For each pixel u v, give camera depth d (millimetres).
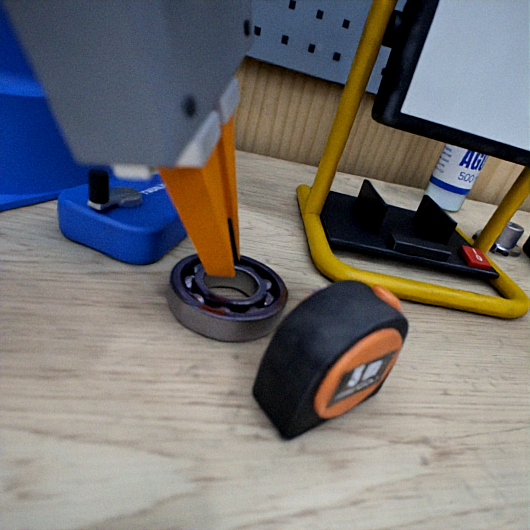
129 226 245
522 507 183
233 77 179
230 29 154
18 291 212
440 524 165
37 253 244
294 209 429
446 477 186
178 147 113
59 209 255
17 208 281
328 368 155
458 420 221
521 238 582
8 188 279
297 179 526
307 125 592
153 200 283
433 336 288
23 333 190
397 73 284
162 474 151
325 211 397
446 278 383
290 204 438
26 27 90
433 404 226
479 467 196
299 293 287
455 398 236
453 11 265
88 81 97
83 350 191
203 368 202
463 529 166
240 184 449
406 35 277
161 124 103
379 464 182
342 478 171
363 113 599
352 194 536
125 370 188
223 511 146
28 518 128
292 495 158
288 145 603
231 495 152
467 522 169
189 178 158
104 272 246
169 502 143
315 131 599
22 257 237
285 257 329
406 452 192
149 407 174
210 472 157
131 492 143
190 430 170
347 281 181
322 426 191
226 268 217
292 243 355
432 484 180
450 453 199
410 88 286
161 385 186
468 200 700
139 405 174
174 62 106
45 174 292
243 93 547
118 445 156
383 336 163
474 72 285
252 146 592
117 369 187
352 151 631
